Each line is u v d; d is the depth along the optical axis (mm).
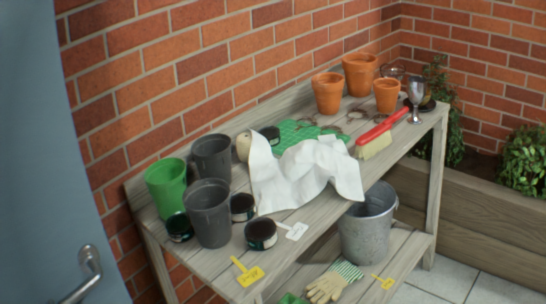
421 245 1895
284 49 1538
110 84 924
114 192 999
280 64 1546
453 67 2246
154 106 1079
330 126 1503
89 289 539
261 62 1447
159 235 976
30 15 416
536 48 1960
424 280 2014
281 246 982
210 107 1282
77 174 561
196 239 978
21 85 428
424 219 2134
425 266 2060
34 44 436
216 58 1255
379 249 1757
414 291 1952
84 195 580
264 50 1451
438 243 2142
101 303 633
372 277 1720
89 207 593
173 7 1057
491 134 2268
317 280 1662
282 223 1055
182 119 1191
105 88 912
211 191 1001
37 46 442
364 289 1661
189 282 1336
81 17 790
